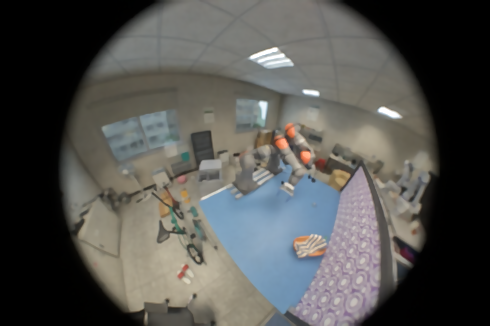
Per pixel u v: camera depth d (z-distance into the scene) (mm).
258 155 1028
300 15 255
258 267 561
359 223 444
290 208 1043
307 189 1320
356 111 2112
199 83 1787
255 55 1033
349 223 569
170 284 679
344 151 2888
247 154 1009
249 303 667
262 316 530
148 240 1061
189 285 745
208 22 367
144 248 934
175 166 2207
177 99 1666
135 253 809
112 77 543
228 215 931
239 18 355
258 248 687
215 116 2525
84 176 619
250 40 658
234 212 967
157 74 1119
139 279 553
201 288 750
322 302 217
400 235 433
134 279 517
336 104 2520
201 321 411
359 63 475
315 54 680
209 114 2377
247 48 820
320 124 3248
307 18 262
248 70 1579
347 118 2429
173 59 841
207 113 2325
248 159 979
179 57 838
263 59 1132
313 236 679
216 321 445
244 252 654
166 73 1222
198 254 1091
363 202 532
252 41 674
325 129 3174
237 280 906
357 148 2488
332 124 2907
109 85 591
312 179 1100
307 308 243
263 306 635
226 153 2951
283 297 376
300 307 282
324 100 2767
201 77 1733
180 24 312
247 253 649
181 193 2052
